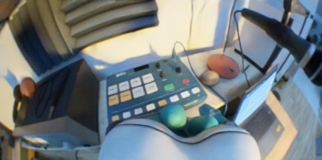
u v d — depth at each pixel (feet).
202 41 1.655
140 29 1.104
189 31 1.432
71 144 0.462
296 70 5.321
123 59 1.368
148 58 1.523
